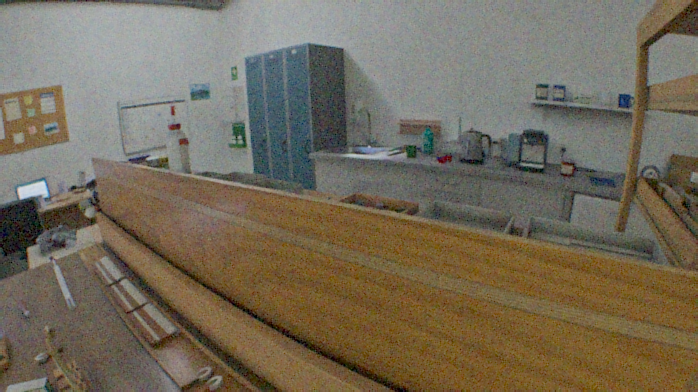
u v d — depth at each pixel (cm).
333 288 41.2
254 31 351.6
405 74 265.5
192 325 69.0
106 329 65.1
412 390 38.6
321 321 44.9
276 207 43.1
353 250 37.3
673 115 155.9
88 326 65.2
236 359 59.0
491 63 222.2
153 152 355.3
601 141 192.2
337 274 40.0
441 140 265.7
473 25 219.8
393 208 48.2
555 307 25.3
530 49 202.1
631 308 21.1
